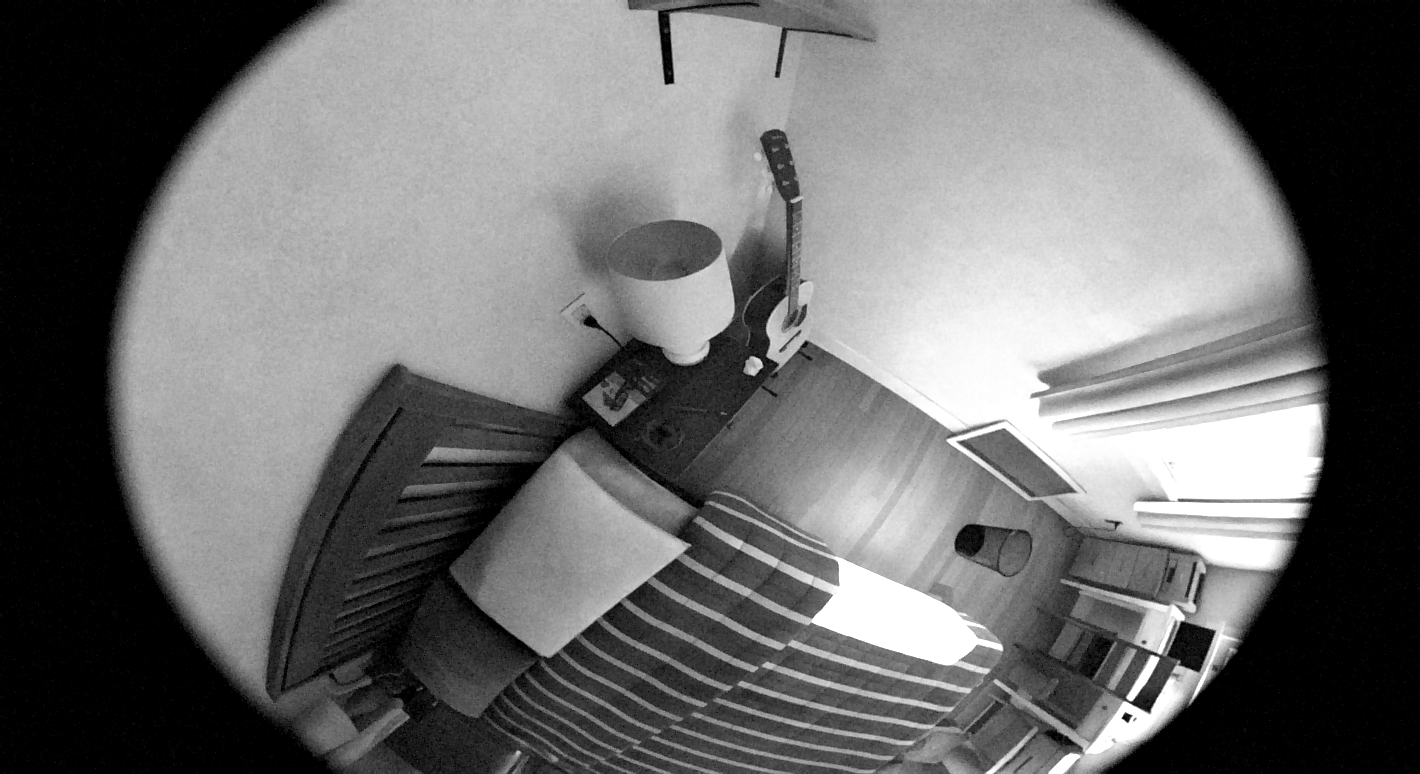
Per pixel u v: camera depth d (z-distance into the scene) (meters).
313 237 0.085
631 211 0.403
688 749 0.272
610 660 0.400
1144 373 0.271
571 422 0.710
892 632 0.441
